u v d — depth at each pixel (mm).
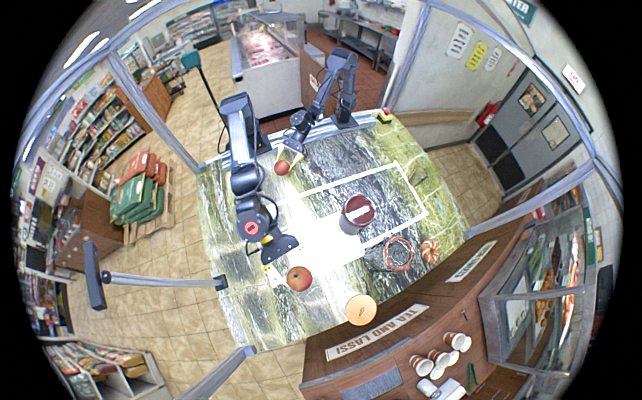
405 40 576
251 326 561
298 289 398
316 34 3856
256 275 635
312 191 765
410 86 875
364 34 2925
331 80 532
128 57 2186
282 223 712
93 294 90
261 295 608
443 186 800
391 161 838
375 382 472
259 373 1097
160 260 1413
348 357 624
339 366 569
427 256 637
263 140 804
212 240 676
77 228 610
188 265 1425
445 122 1424
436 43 538
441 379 419
